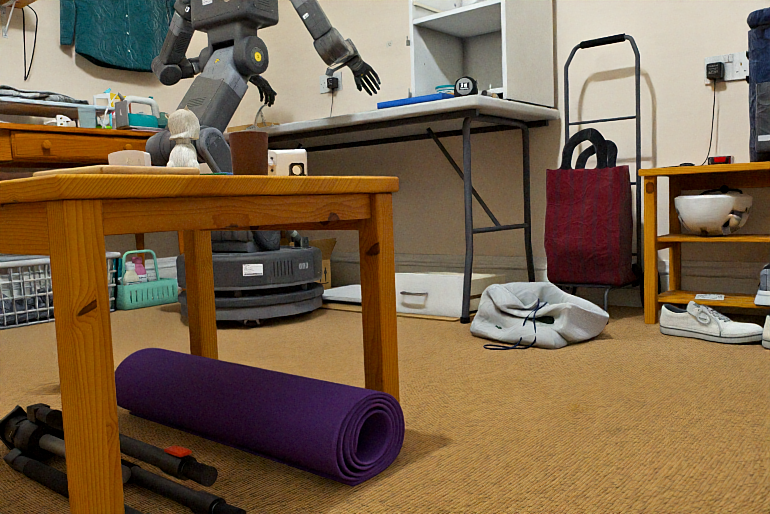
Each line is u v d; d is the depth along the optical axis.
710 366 1.546
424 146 2.940
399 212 3.061
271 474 1.021
